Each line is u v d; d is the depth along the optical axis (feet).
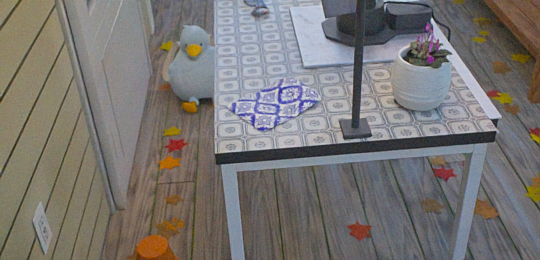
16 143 4.372
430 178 7.268
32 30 4.864
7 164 4.187
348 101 4.538
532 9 9.212
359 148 4.151
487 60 9.562
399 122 4.281
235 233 4.567
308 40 5.322
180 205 7.077
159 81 9.491
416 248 6.352
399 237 6.494
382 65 4.964
